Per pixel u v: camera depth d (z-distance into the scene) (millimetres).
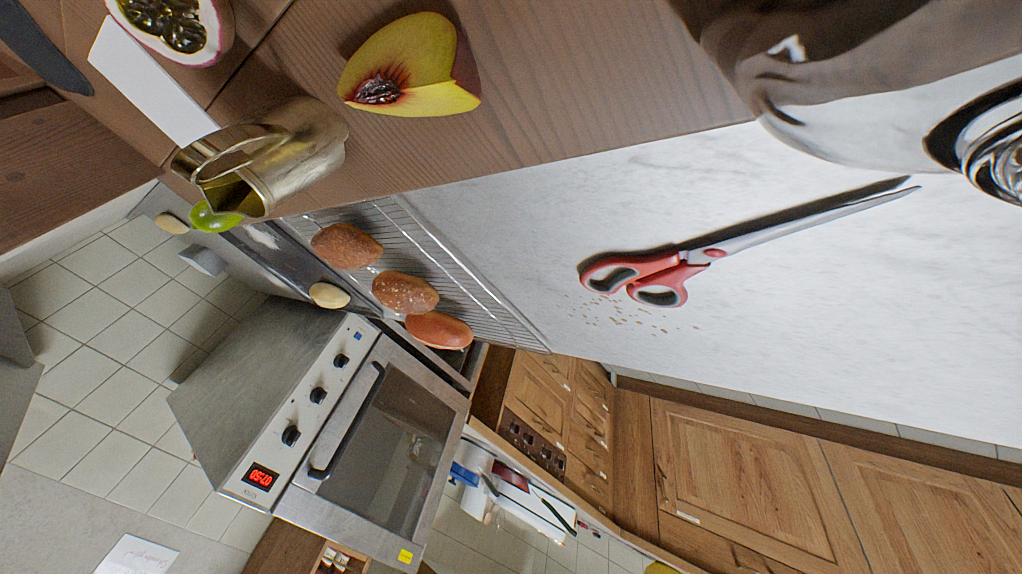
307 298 900
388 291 426
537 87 127
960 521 1131
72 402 930
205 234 947
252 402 789
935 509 1171
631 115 119
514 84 130
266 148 159
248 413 762
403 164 198
